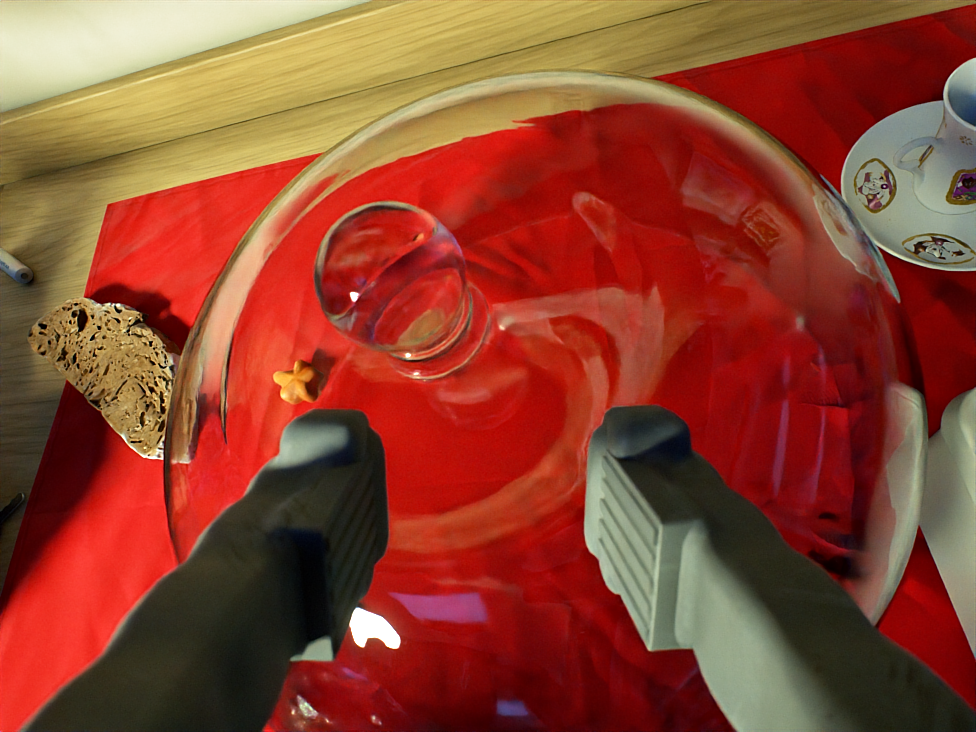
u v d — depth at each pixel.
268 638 0.086
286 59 0.461
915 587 0.268
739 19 0.409
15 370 0.487
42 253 0.531
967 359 0.295
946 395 0.292
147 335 0.438
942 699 0.066
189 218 0.492
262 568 0.089
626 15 0.430
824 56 0.379
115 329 0.448
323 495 0.106
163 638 0.075
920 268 0.317
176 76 0.473
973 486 0.202
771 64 0.388
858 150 0.338
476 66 0.463
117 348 0.441
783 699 0.073
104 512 0.409
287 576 0.095
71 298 0.469
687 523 0.099
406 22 0.433
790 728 0.072
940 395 0.293
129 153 0.548
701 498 0.109
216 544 0.095
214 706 0.071
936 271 0.314
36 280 0.520
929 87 0.352
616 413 0.127
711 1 0.422
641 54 0.422
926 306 0.309
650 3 0.422
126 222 0.513
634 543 0.109
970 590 0.234
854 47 0.376
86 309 0.467
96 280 0.497
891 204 0.327
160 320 0.459
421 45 0.451
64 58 0.475
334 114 0.489
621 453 0.121
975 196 0.298
